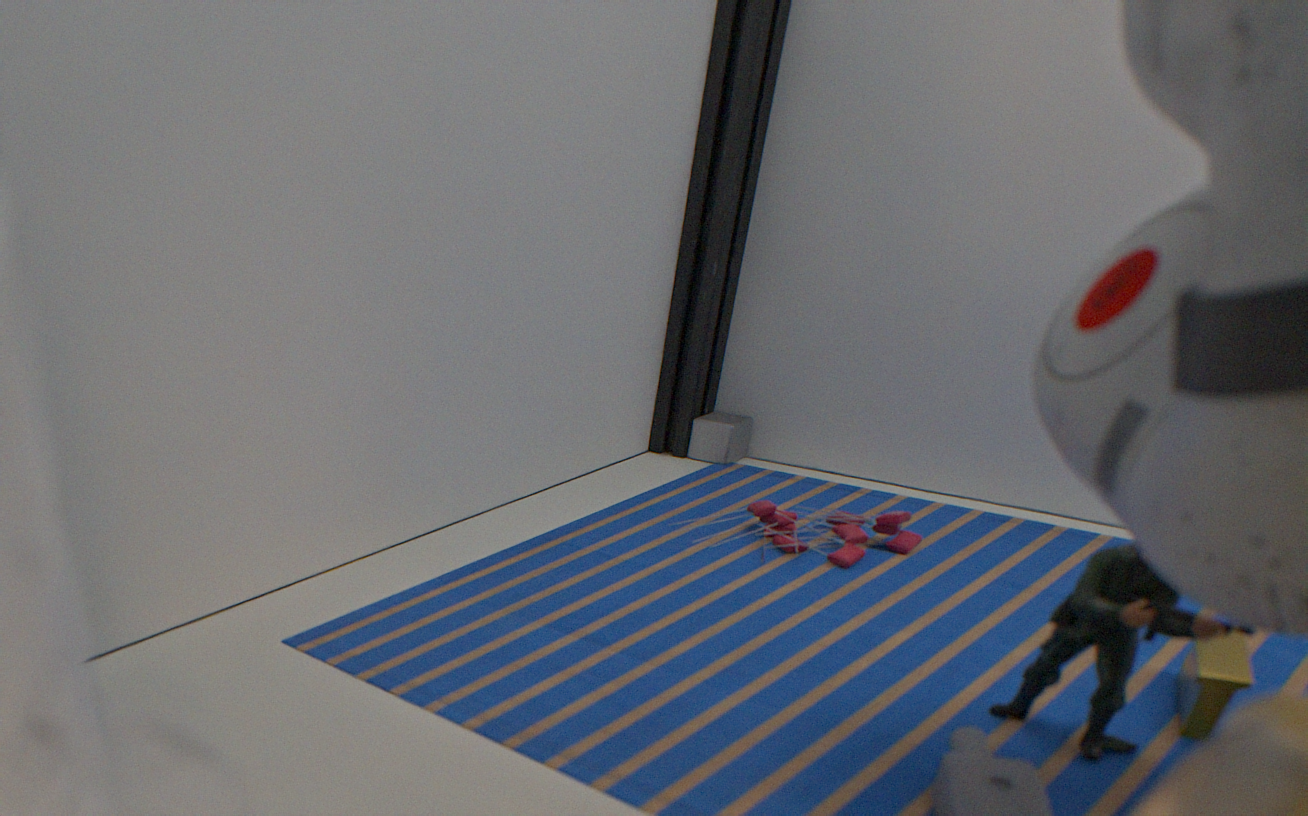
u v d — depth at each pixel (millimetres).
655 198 604
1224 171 187
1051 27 488
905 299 580
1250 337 191
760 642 454
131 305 418
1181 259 239
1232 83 180
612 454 687
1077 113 494
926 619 464
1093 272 267
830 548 542
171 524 478
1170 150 475
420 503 583
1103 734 361
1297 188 176
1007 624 456
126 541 465
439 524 602
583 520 599
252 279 450
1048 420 275
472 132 495
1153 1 201
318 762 392
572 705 416
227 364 460
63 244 390
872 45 544
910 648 442
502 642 468
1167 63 200
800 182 597
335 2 420
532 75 504
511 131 510
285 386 487
